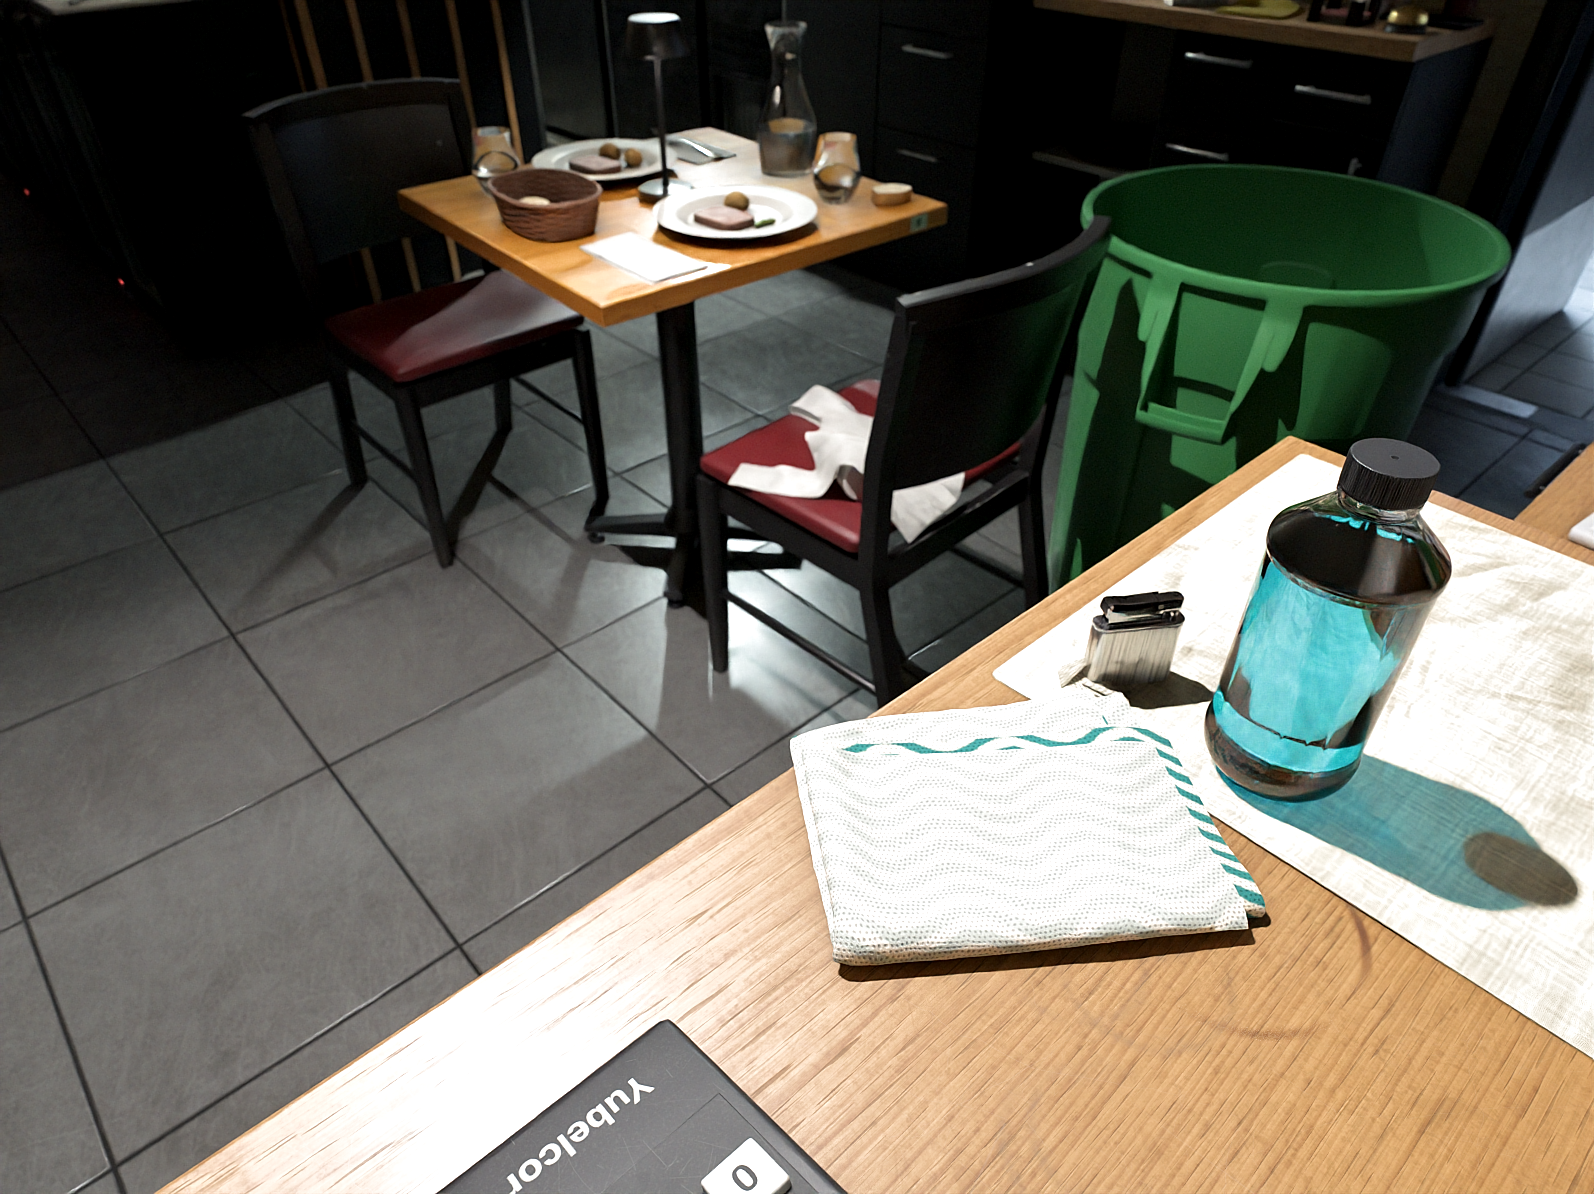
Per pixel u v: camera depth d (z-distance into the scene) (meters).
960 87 2.945
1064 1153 0.346
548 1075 0.368
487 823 1.669
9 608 2.117
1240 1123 0.353
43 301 3.411
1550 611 0.572
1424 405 2.800
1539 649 0.547
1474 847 0.444
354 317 2.125
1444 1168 0.342
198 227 2.875
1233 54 2.465
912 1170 0.342
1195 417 1.505
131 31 2.579
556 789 1.726
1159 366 1.540
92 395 2.872
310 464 2.570
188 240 2.873
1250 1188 0.337
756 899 0.426
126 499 2.445
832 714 1.864
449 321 2.109
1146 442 1.660
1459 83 2.409
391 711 1.874
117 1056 1.362
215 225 2.901
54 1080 1.336
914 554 1.557
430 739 1.818
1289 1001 0.389
